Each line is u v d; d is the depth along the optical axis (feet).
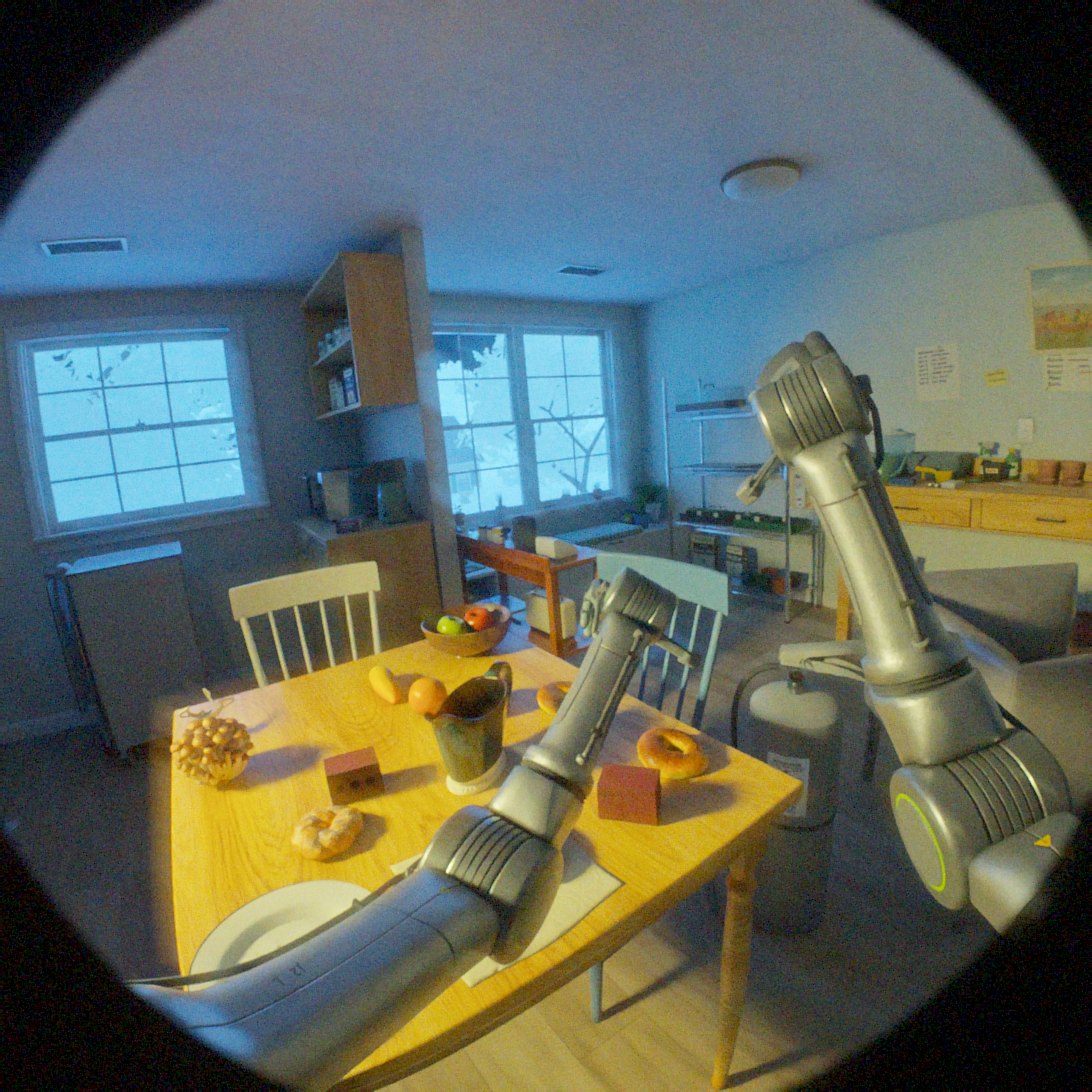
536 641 6.916
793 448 1.365
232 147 4.482
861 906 3.993
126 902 4.436
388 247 7.575
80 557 7.923
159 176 4.697
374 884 1.912
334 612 7.531
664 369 13.404
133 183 4.697
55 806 5.849
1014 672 3.053
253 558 9.460
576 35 3.557
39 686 7.664
